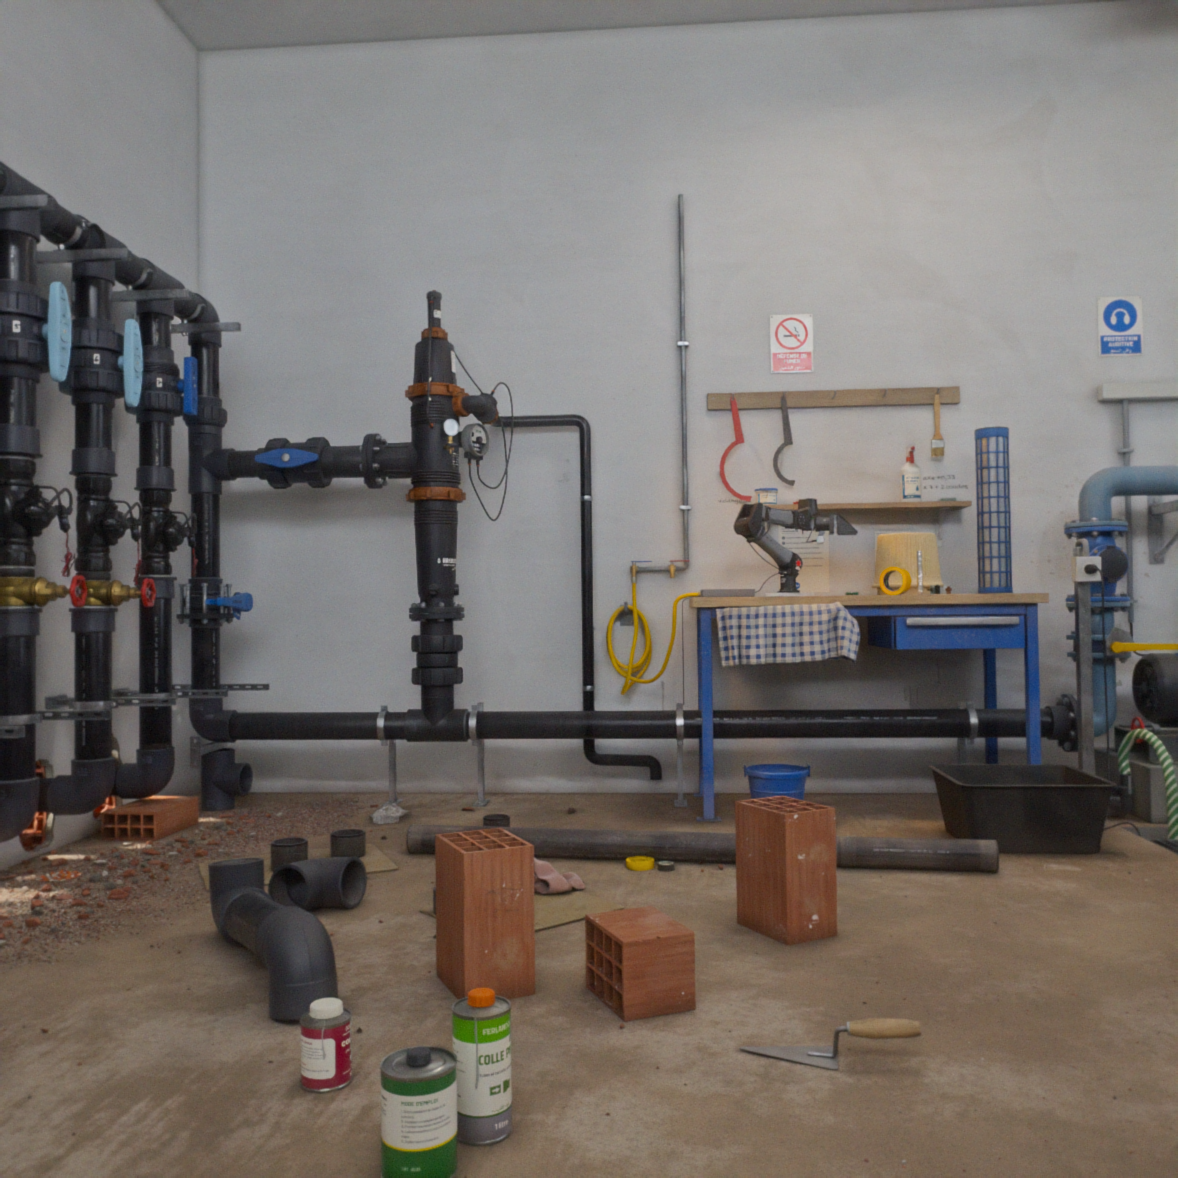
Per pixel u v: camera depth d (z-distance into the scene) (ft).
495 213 14.902
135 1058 6.006
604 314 14.744
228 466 13.637
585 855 10.620
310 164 15.129
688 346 14.615
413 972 7.383
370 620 14.885
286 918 6.756
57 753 11.534
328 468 13.525
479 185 14.930
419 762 14.778
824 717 12.990
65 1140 5.075
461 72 14.994
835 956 7.610
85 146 12.269
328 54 15.152
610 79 14.825
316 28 14.733
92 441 10.988
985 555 13.291
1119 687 14.077
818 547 14.427
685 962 6.608
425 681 13.226
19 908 9.133
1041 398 14.255
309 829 12.327
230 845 11.522
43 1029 6.396
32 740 9.721
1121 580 14.112
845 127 14.554
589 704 14.340
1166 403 14.127
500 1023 5.032
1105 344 14.198
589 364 14.741
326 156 15.114
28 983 7.258
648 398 14.665
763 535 12.607
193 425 13.658
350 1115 5.292
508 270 14.866
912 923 8.379
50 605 11.444
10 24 10.890
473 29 14.808
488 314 14.871
